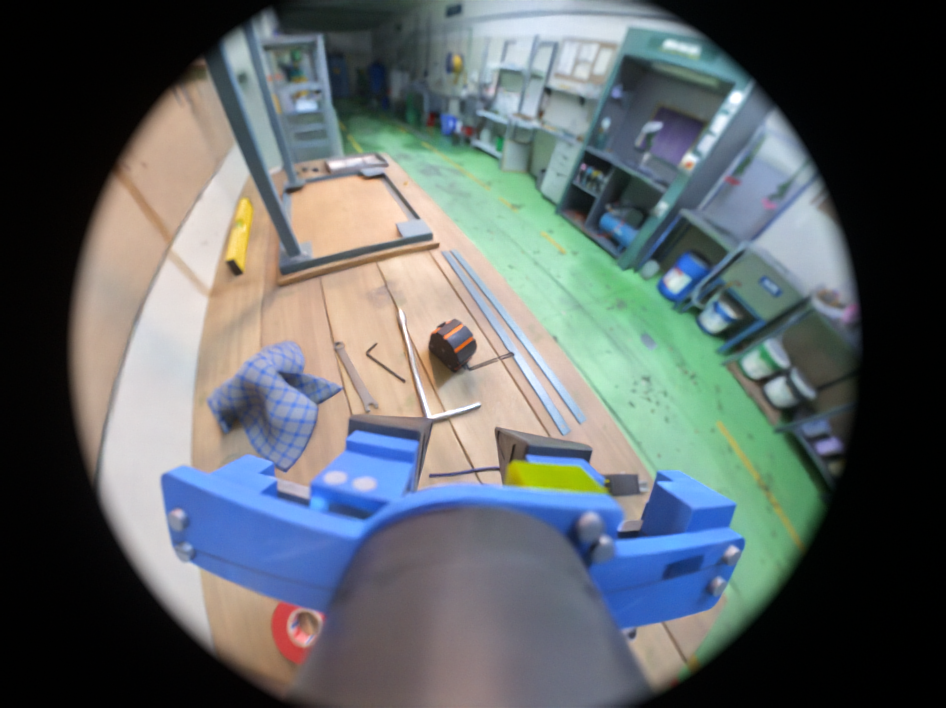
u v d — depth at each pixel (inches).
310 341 16.42
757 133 47.63
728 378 66.19
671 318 78.48
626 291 82.47
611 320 71.69
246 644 6.65
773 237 55.94
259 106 46.84
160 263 12.07
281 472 11.51
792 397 52.52
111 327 7.33
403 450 2.67
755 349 62.17
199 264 16.90
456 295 20.89
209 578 7.79
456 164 135.82
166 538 7.22
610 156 76.15
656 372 62.49
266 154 48.27
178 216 13.69
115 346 7.40
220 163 23.24
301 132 67.00
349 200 27.49
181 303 13.77
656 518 2.27
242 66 34.56
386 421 3.11
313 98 105.03
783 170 46.09
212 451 11.19
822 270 45.92
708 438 52.30
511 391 16.44
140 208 9.80
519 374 17.27
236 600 7.62
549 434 15.06
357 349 16.61
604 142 79.21
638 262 90.90
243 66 35.26
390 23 212.28
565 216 106.63
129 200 8.90
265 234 23.05
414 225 23.59
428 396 15.44
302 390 13.43
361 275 20.83
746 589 31.46
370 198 28.24
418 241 23.31
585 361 60.92
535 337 19.42
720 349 70.92
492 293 21.47
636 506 12.84
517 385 16.83
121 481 6.32
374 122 201.10
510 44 108.72
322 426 13.36
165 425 9.82
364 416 3.18
